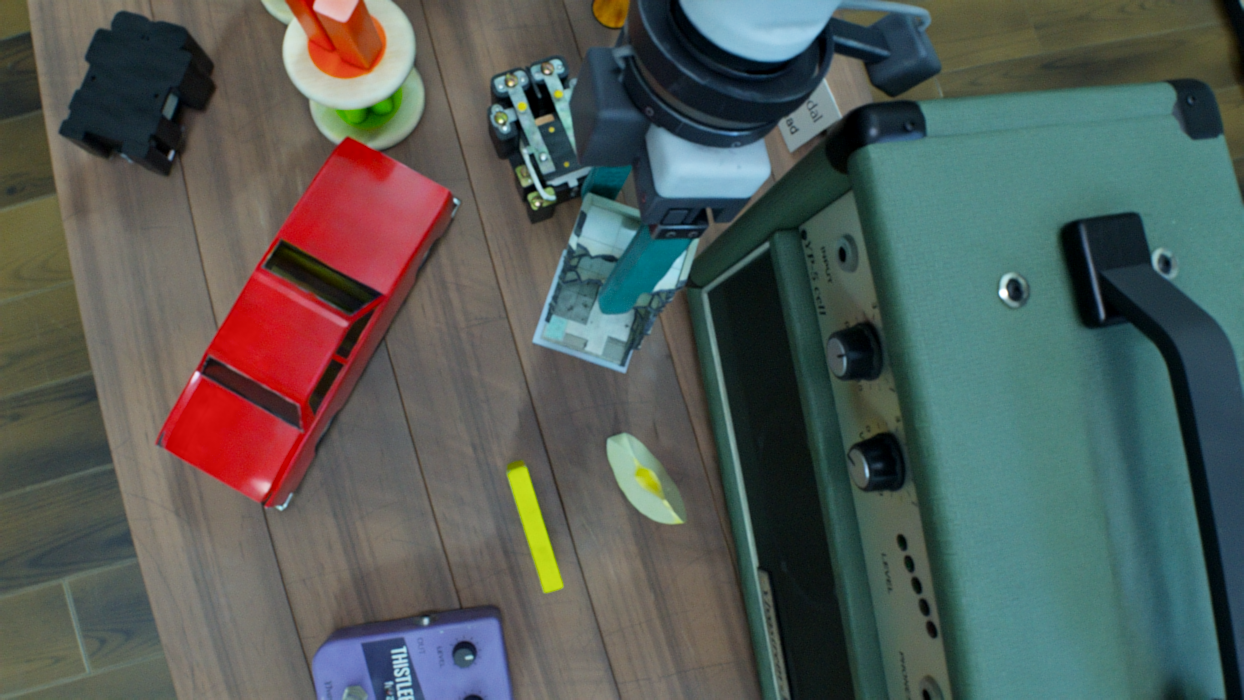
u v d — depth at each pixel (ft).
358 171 1.542
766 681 1.594
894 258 0.827
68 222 1.595
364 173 1.543
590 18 1.814
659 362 1.743
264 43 1.699
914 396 0.820
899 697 1.066
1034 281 0.843
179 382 1.594
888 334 0.847
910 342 0.821
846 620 1.123
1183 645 0.822
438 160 1.725
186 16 1.681
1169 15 5.098
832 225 1.048
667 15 0.776
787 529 1.383
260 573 1.575
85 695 3.676
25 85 3.967
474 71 1.760
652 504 1.634
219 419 1.441
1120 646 0.810
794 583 1.390
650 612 1.679
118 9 1.660
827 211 1.055
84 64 1.636
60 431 3.806
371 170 1.547
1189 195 0.890
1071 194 0.864
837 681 1.248
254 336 1.402
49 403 3.813
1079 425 0.832
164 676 3.746
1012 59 4.846
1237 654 0.694
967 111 0.854
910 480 0.949
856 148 0.851
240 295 1.408
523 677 1.626
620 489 1.700
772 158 1.837
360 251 1.514
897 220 0.828
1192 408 0.717
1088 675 0.801
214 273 1.629
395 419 1.650
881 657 1.110
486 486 1.661
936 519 0.811
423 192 1.558
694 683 1.674
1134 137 0.887
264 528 1.586
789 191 1.047
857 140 0.844
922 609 0.954
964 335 0.823
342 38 1.312
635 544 1.691
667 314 1.758
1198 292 0.876
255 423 1.448
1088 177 0.870
